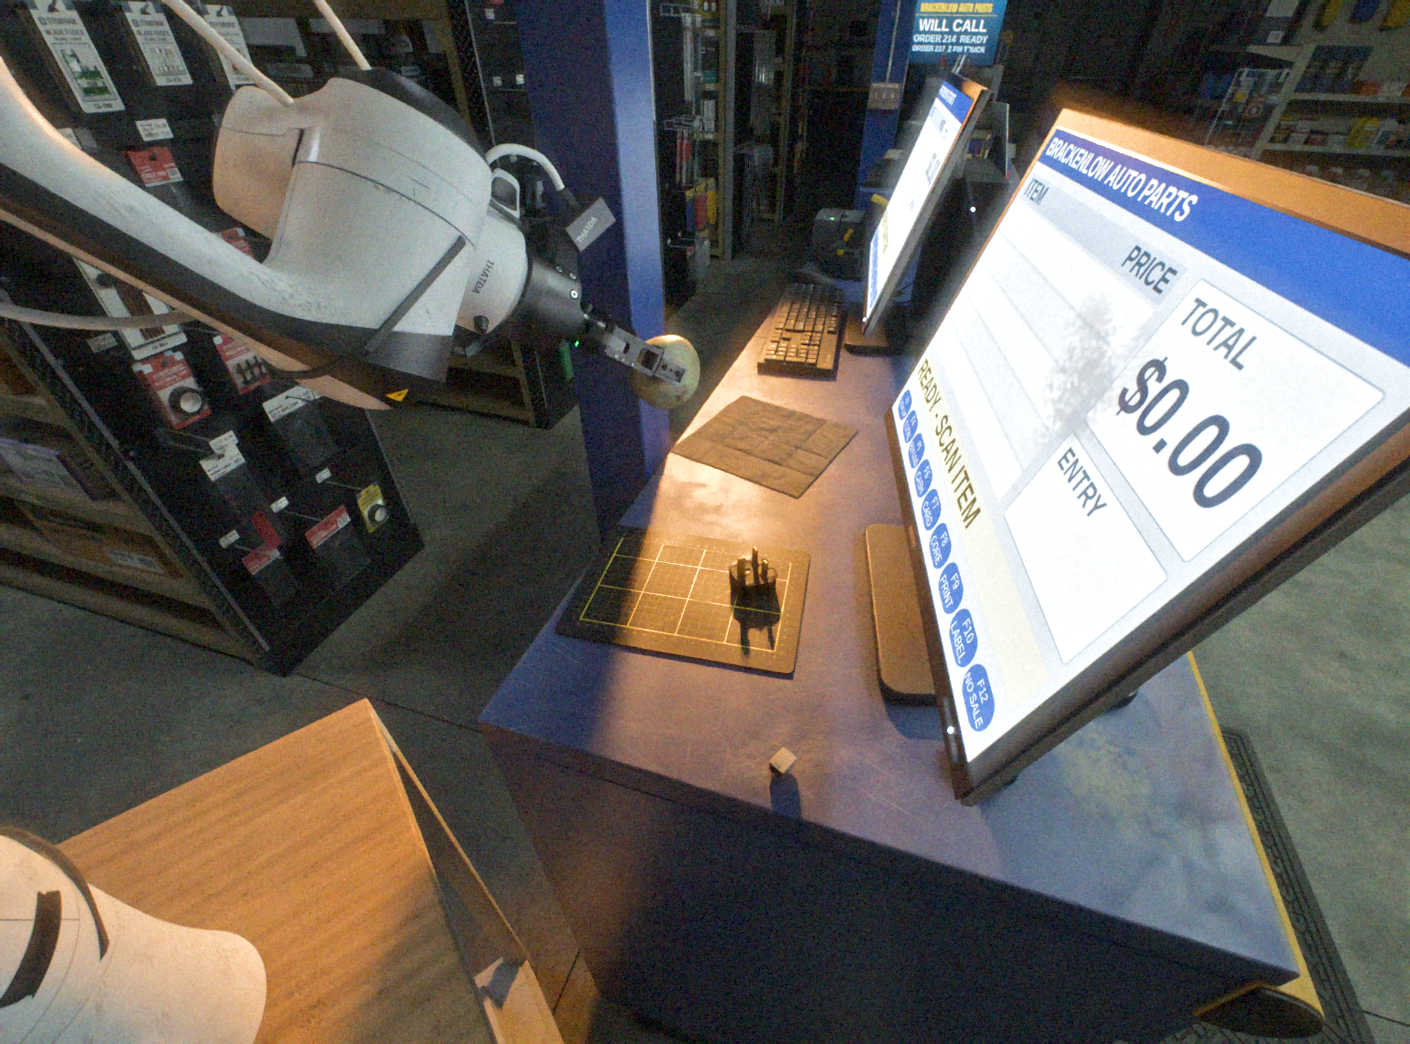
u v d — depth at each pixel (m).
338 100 0.308
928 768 0.493
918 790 0.478
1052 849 0.445
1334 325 0.244
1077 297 0.429
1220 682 1.798
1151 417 0.324
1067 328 0.429
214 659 1.801
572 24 0.517
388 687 1.735
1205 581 0.264
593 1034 1.143
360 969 0.450
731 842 0.519
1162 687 0.559
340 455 1.783
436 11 1.920
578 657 0.574
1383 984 1.224
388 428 2.854
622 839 0.590
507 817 1.455
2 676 1.742
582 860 0.664
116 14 1.033
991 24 4.774
